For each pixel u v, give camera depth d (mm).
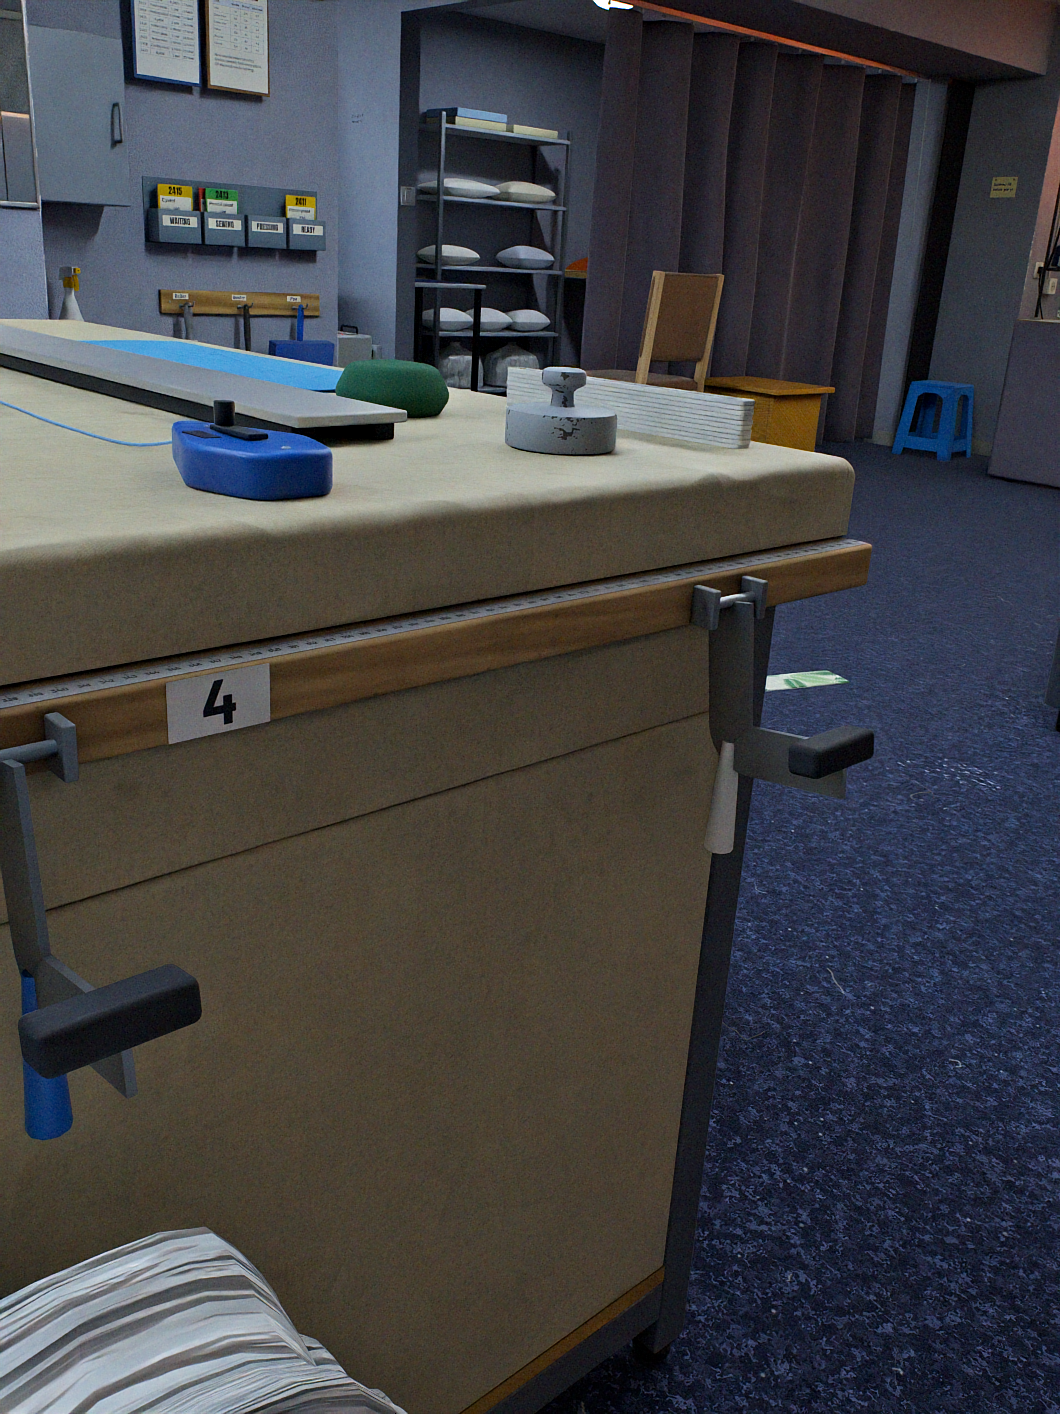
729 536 792
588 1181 957
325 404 820
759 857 2123
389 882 719
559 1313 985
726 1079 1538
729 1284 1228
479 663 642
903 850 2181
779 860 2117
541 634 667
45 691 499
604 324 5676
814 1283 1236
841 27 5608
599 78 8476
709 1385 1116
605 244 5541
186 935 633
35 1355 297
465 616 636
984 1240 1304
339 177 6451
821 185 6496
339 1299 798
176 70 3883
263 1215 729
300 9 4150
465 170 7959
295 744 644
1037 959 1854
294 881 671
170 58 3860
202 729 540
